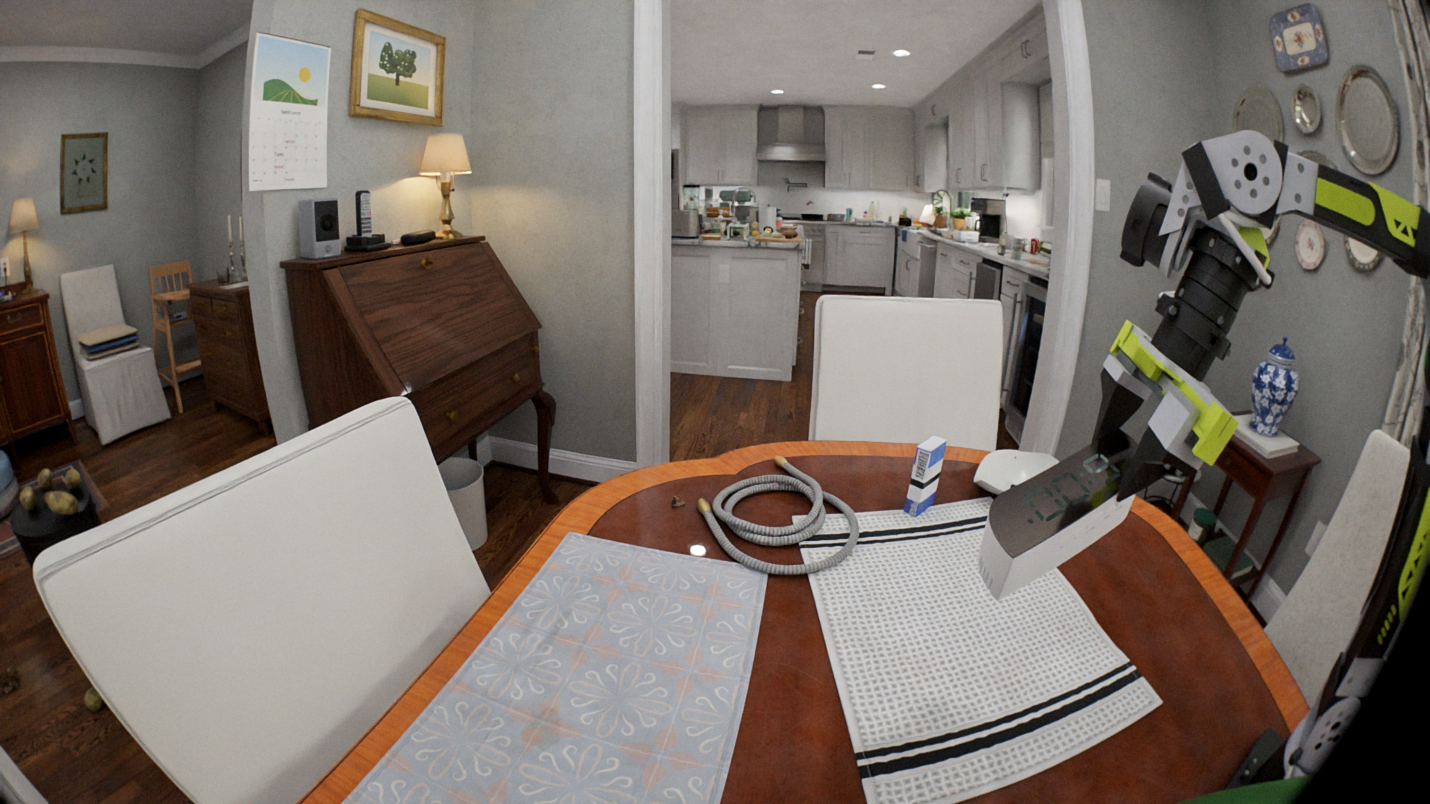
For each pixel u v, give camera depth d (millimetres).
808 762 283
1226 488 889
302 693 280
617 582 538
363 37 1335
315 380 1201
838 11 2920
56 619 114
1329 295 517
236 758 187
